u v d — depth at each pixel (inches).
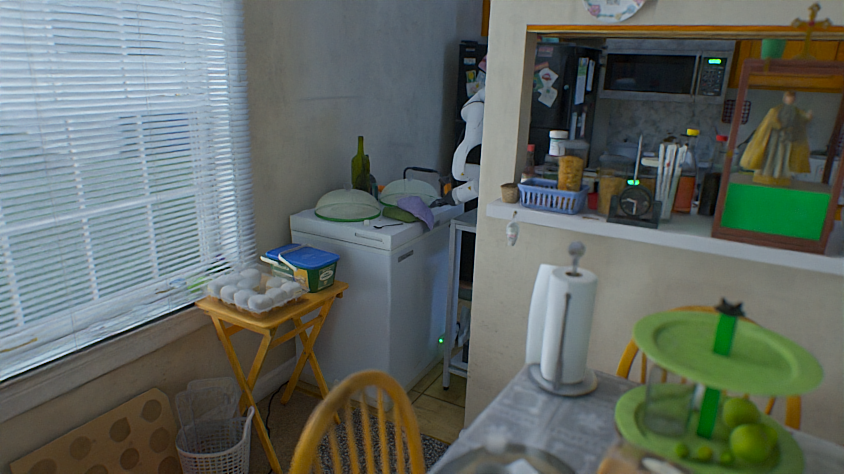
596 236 72.95
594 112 160.22
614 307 74.12
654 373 73.74
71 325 74.75
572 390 55.13
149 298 84.74
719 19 60.78
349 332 100.33
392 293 94.79
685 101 139.69
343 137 113.45
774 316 65.32
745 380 41.32
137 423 78.62
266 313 78.38
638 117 160.30
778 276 64.12
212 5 78.99
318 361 105.88
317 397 104.88
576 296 53.40
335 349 103.00
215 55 80.85
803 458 44.39
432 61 140.99
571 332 54.52
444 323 117.07
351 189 105.47
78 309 75.70
